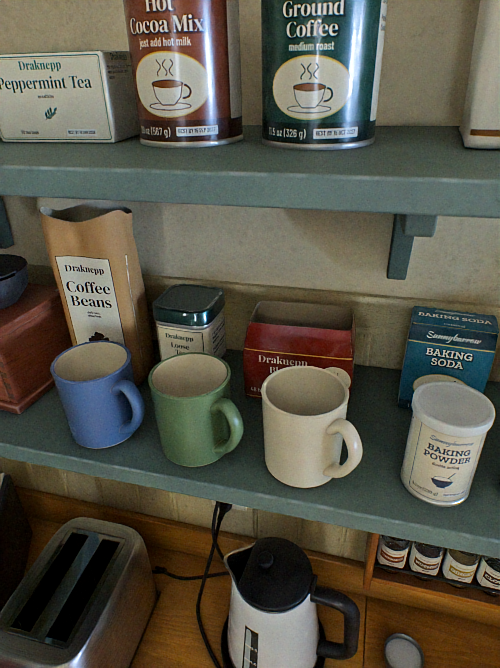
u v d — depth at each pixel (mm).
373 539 732
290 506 466
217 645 824
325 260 606
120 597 729
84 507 993
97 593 714
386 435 538
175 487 498
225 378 480
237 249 631
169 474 495
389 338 635
